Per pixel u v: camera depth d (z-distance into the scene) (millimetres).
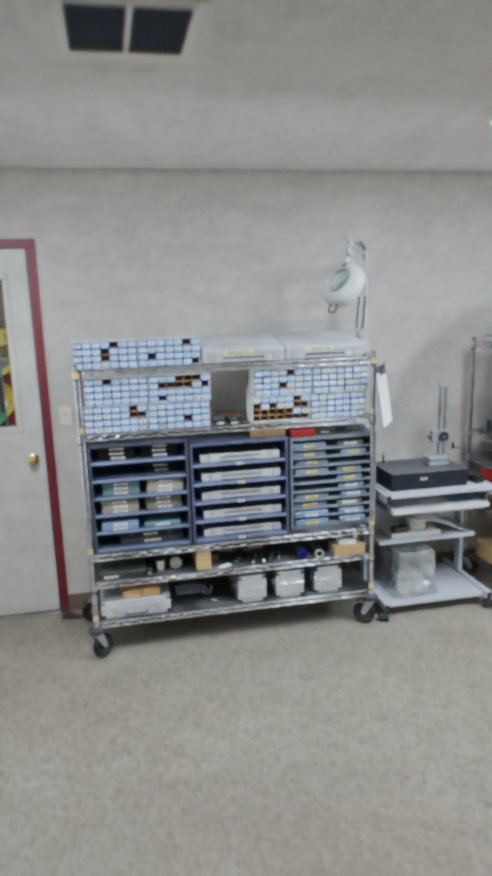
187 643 3557
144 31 1725
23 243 3499
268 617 3817
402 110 2566
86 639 3631
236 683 3174
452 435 4268
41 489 3799
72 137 2831
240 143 3035
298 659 3367
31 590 3910
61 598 3946
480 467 4359
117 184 3545
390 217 3887
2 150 3032
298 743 2736
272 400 3343
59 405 3722
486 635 3546
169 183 3597
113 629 3732
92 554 3300
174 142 2977
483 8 1659
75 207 3526
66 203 3513
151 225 3623
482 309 4128
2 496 3762
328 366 3380
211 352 3224
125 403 3203
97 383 3161
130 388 3193
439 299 4056
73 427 3763
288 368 3342
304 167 3651
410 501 3772
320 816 2349
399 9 1650
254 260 3777
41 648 3550
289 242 3797
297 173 3726
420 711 2920
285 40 1828
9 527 3807
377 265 3931
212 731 2828
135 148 3072
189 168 3581
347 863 2152
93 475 3350
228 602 3556
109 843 2260
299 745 2724
